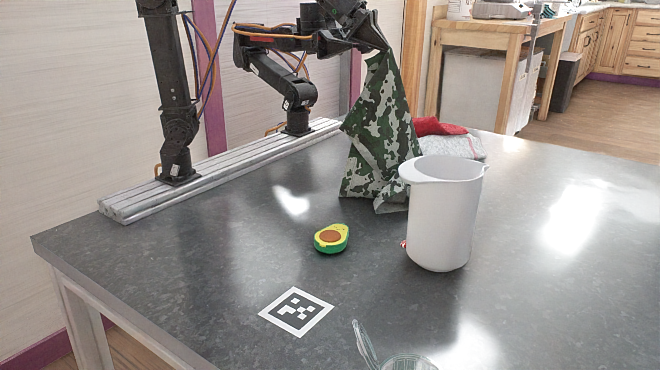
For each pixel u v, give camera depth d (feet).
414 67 9.617
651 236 2.750
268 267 2.419
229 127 6.470
